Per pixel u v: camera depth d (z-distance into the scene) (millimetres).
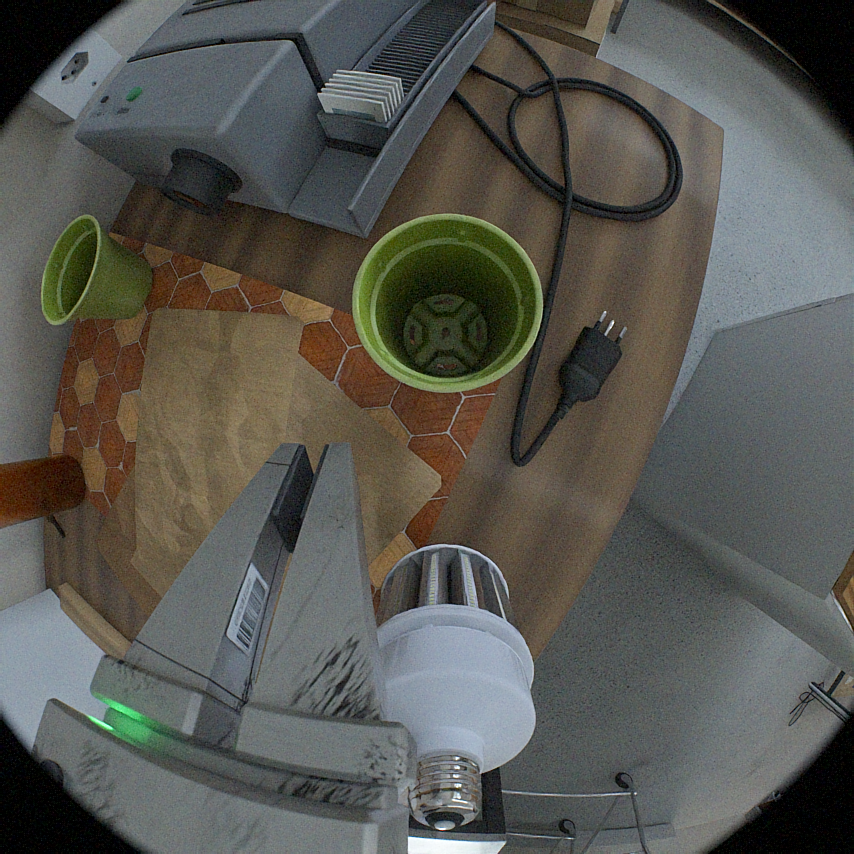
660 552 1016
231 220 271
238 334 270
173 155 170
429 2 203
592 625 1040
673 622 1020
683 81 911
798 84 803
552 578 265
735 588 910
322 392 267
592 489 261
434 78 198
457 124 255
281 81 157
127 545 290
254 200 239
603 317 245
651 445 256
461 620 170
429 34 203
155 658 58
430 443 265
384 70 211
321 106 206
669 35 888
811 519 356
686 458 795
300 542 88
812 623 382
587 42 505
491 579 233
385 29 198
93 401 287
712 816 1028
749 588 677
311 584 78
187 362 275
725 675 1008
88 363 286
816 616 331
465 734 121
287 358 267
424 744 116
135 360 281
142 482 282
